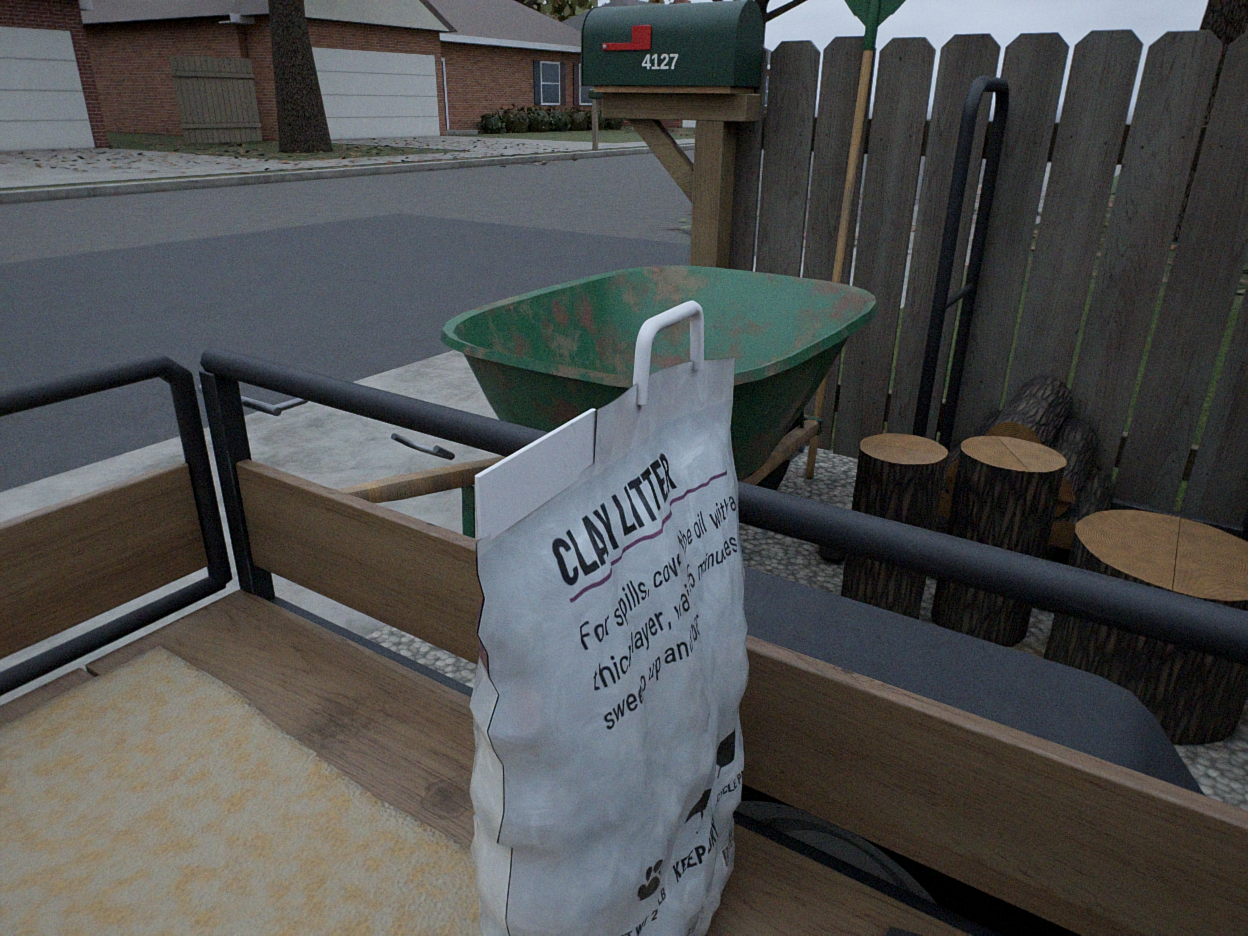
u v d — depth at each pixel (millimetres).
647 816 472
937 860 652
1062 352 2199
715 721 542
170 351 3780
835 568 2084
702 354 530
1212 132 1891
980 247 2182
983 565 553
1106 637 1534
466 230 7346
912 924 660
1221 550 1562
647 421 487
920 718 620
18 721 852
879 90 2233
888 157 2275
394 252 6261
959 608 1794
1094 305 2125
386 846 715
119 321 4266
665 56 2342
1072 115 2022
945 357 2363
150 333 4060
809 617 823
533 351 1869
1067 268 2131
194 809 749
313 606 1900
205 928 643
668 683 483
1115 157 2003
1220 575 1478
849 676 652
